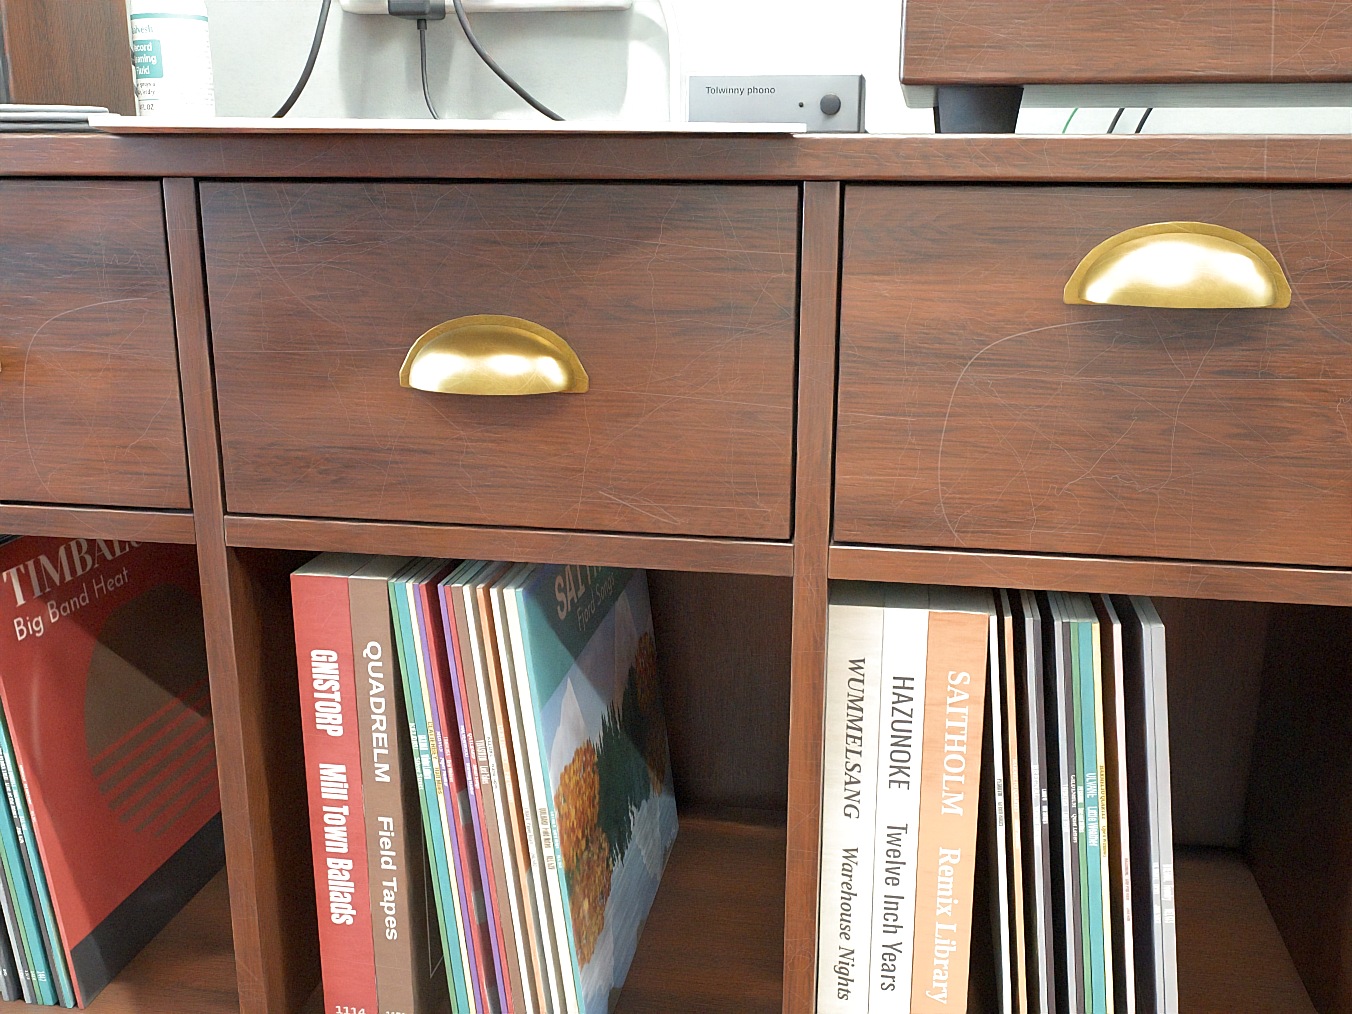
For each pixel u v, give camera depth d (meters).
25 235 0.745
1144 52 0.621
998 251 0.659
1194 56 0.618
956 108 0.663
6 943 0.903
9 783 0.864
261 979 0.844
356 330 0.726
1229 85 0.635
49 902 0.886
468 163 0.685
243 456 0.756
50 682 0.889
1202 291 0.622
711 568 0.725
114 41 1.006
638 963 0.954
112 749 0.949
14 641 0.858
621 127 0.611
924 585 0.773
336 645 0.798
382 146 0.690
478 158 0.683
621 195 0.684
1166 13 0.616
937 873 0.769
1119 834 0.753
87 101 0.973
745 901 1.033
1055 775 0.780
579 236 0.692
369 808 0.823
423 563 0.816
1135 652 0.750
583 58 1.091
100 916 0.923
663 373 0.703
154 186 0.725
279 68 1.135
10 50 0.883
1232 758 1.095
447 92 1.116
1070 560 0.691
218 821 1.077
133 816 0.968
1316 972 0.904
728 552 0.721
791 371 0.692
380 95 1.126
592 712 0.899
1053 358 0.668
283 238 0.720
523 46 1.096
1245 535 0.674
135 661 0.983
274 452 0.752
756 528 0.716
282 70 1.135
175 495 0.770
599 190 0.685
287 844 0.869
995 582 0.700
